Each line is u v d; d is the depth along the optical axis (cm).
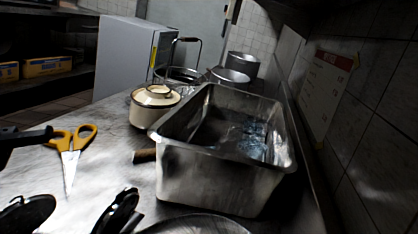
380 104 23.9
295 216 31.5
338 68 38.9
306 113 50.0
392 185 18.9
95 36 220.1
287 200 37.1
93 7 212.1
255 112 60.2
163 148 29.6
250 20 220.9
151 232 23.1
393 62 23.8
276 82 101.9
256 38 226.5
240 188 32.7
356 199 23.1
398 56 23.3
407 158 18.2
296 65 81.0
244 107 59.7
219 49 241.5
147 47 163.5
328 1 45.2
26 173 32.9
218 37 237.5
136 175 37.5
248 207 34.4
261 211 35.3
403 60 22.3
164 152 29.9
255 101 59.6
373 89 26.1
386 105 22.8
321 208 25.5
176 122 37.8
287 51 118.6
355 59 33.0
